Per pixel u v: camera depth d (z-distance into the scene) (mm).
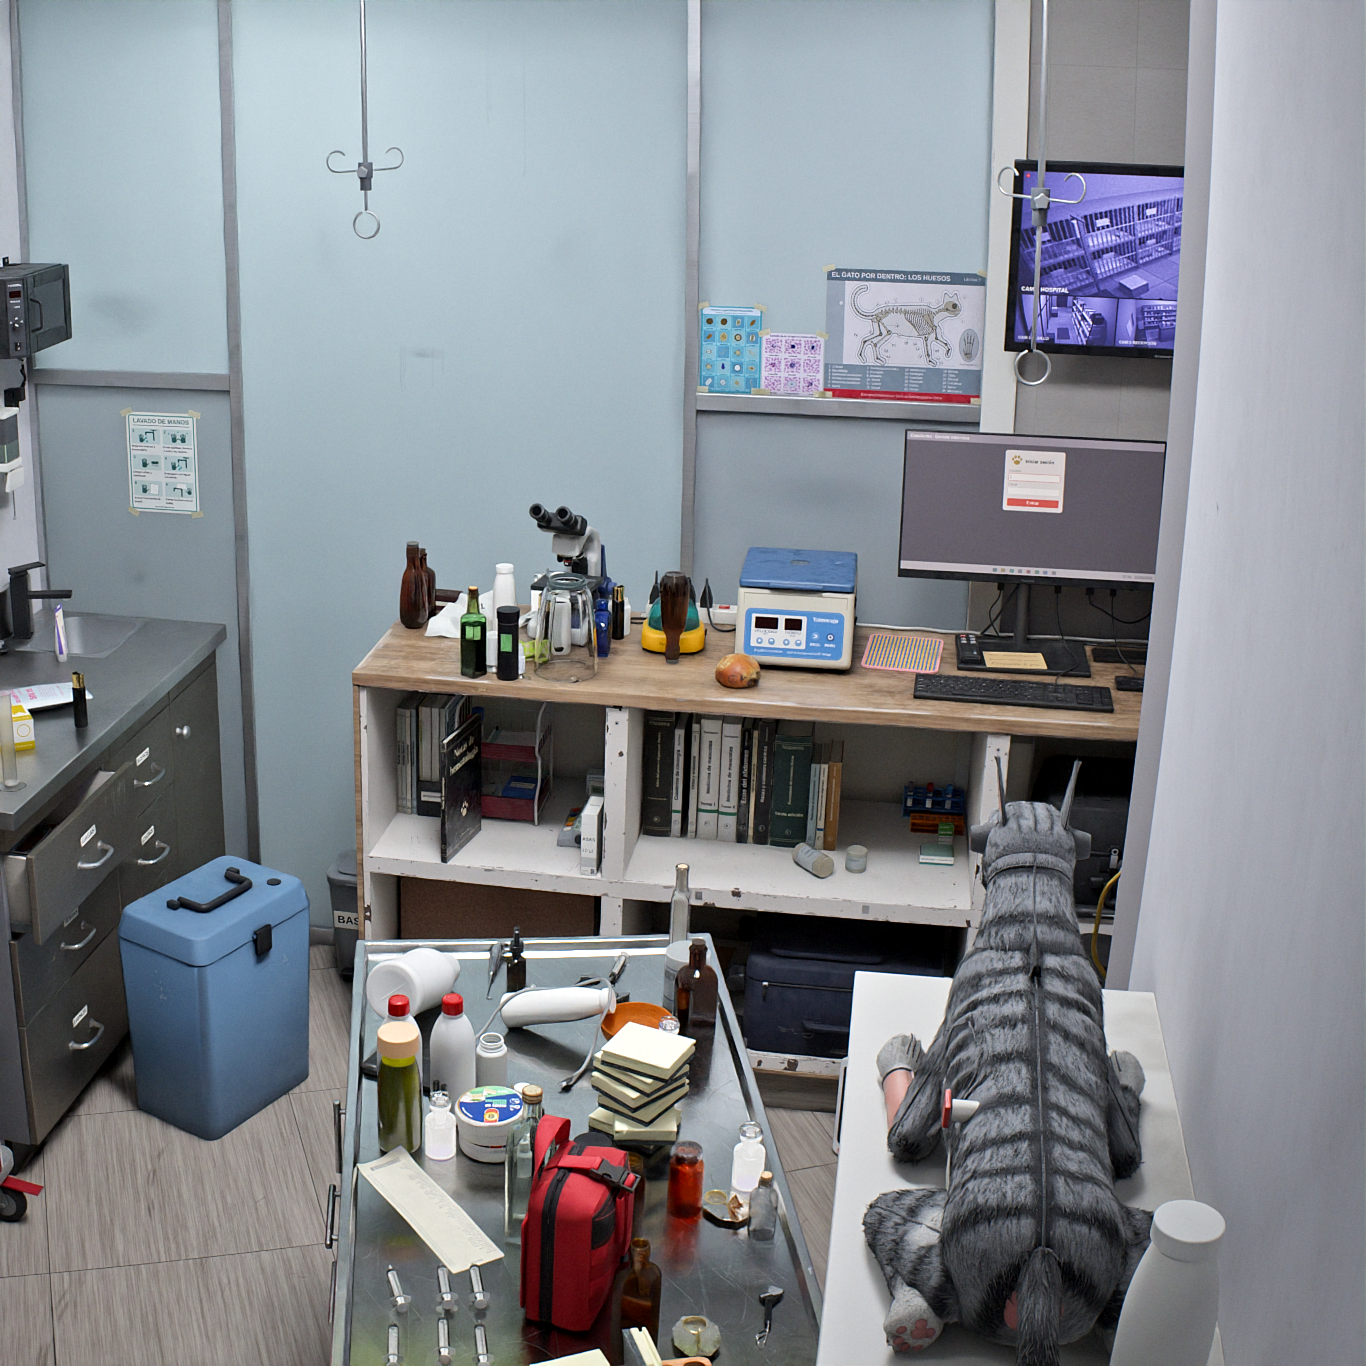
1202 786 1372
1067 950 1288
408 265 4520
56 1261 3659
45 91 4676
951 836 4212
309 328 4631
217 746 4926
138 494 4875
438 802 4460
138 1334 3432
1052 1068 1174
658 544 4513
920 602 4362
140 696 4346
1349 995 883
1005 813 1389
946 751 4397
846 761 4475
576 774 4684
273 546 4803
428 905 4501
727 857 4206
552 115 4332
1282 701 1113
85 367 4831
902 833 4292
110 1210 3839
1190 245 1566
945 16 4021
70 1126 4160
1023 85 3978
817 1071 4088
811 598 4054
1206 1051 1246
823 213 4209
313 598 4807
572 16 4261
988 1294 1040
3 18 4604
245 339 4686
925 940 4157
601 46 4259
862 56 4097
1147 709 1693
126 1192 3906
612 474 4503
